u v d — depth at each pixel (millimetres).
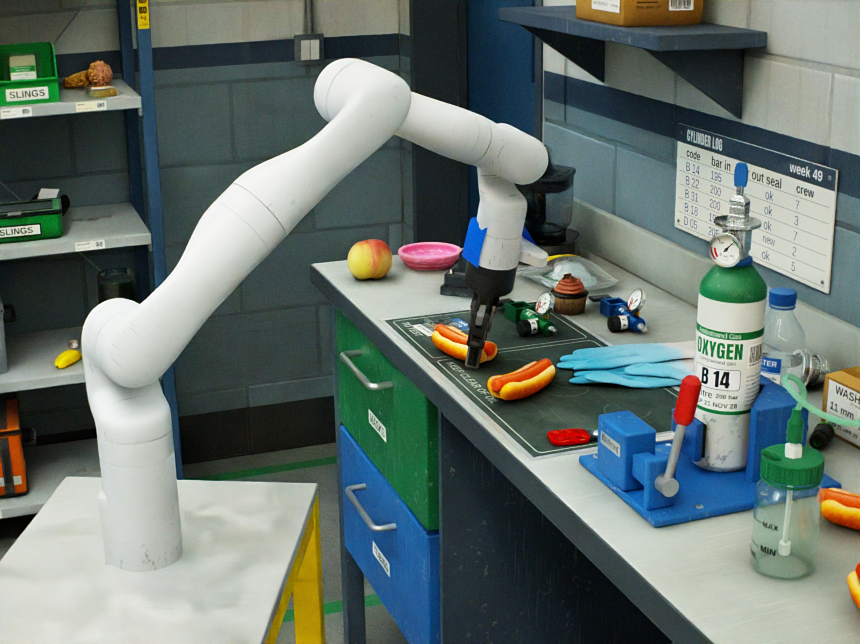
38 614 1484
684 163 2281
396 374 2188
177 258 3667
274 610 1504
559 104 2752
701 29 2028
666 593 1322
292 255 3778
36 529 1694
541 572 2209
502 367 1982
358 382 2424
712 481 1554
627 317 2136
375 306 2295
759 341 1530
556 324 2178
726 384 1535
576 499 1539
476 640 2205
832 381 1685
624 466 1520
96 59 3432
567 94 2716
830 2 1839
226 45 3539
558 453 1668
